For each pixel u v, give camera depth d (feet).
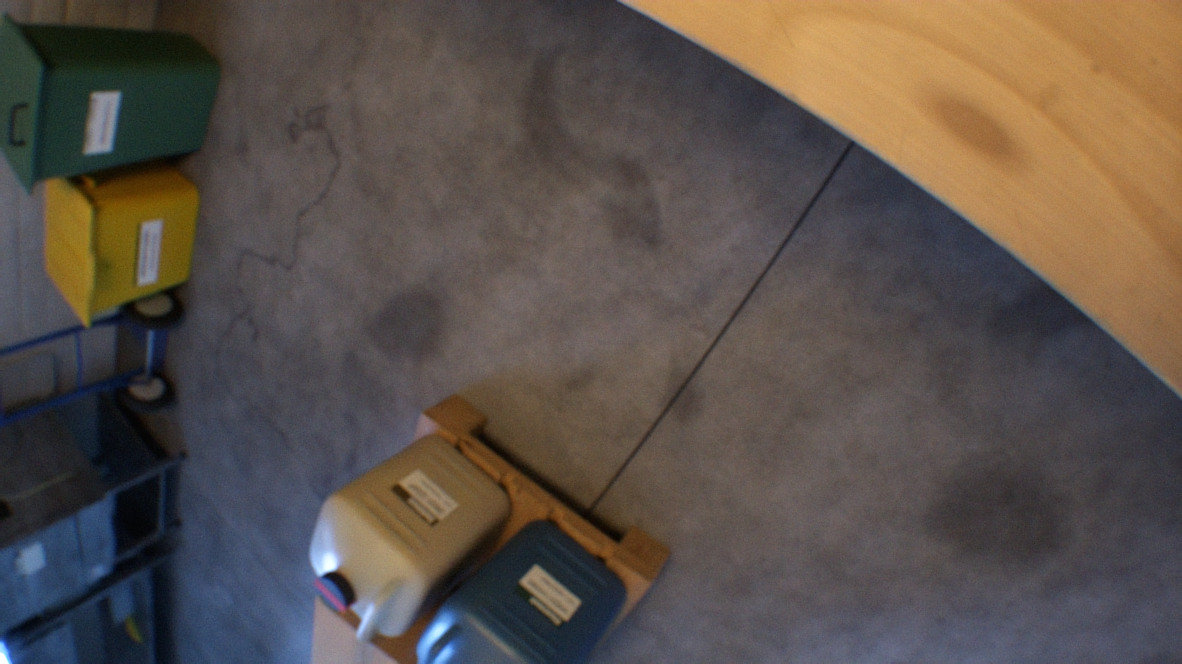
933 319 3.135
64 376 7.187
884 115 0.559
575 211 3.964
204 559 8.185
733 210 3.502
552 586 3.764
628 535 4.305
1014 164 0.513
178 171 5.903
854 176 3.141
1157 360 0.486
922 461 3.350
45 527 5.728
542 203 4.056
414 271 4.716
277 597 7.360
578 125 3.792
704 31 0.616
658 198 3.689
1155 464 2.692
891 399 3.353
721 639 4.340
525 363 4.465
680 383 3.950
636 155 3.677
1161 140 0.439
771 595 4.048
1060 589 3.097
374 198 4.713
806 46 0.574
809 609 3.940
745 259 3.547
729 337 3.718
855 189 3.157
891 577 3.609
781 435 3.725
